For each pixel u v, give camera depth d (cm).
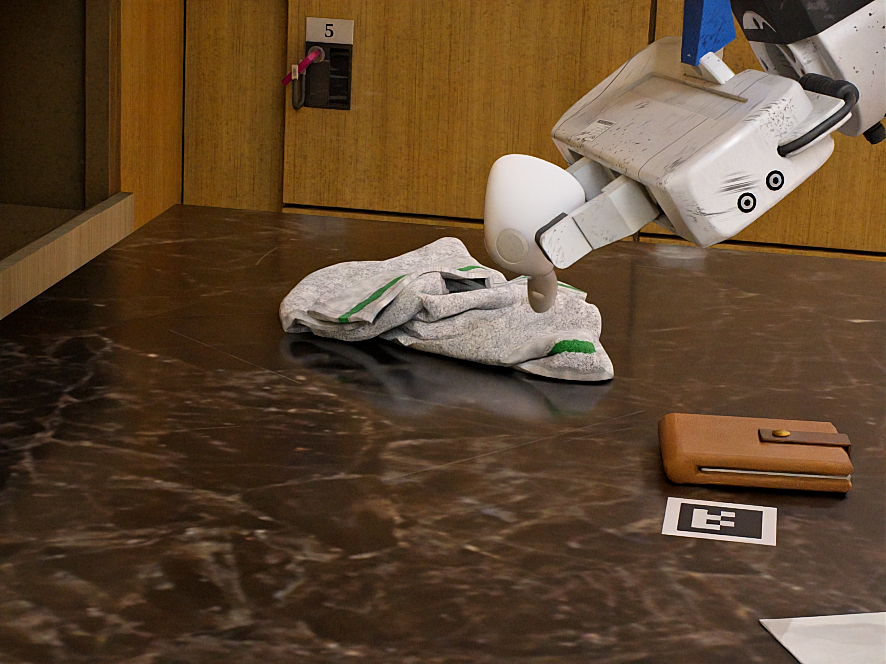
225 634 106.2
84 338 158.8
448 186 256.3
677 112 90.5
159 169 255.7
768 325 172.9
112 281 176.5
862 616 112.3
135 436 136.5
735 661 106.1
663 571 117.7
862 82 89.7
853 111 91.2
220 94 262.3
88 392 145.4
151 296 172.2
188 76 262.4
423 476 131.5
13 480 127.1
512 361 155.1
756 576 117.7
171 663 102.5
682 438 134.6
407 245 195.5
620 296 180.2
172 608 109.1
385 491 128.4
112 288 174.1
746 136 83.2
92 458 131.8
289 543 119.1
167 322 164.5
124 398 144.4
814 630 110.2
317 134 257.4
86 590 110.9
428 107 254.2
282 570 115.0
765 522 126.4
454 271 163.0
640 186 89.1
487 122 253.5
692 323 172.3
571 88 250.7
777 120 83.6
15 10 235.9
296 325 163.6
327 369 153.9
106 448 133.8
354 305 160.1
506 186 91.4
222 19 259.8
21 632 105.3
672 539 122.8
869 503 130.8
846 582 117.5
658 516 126.5
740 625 110.7
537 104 251.9
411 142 255.7
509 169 91.6
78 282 175.5
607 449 138.7
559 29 249.2
